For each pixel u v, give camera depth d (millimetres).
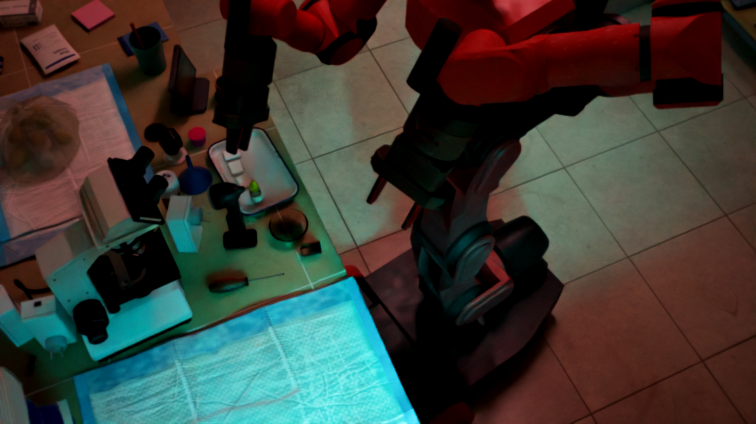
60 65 1855
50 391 1444
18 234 1603
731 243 2672
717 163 2853
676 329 2497
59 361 1475
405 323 2308
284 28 1337
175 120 1790
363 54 3119
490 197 2759
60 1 1993
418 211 1140
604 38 931
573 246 2656
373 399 1440
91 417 1416
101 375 1457
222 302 1546
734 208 2749
